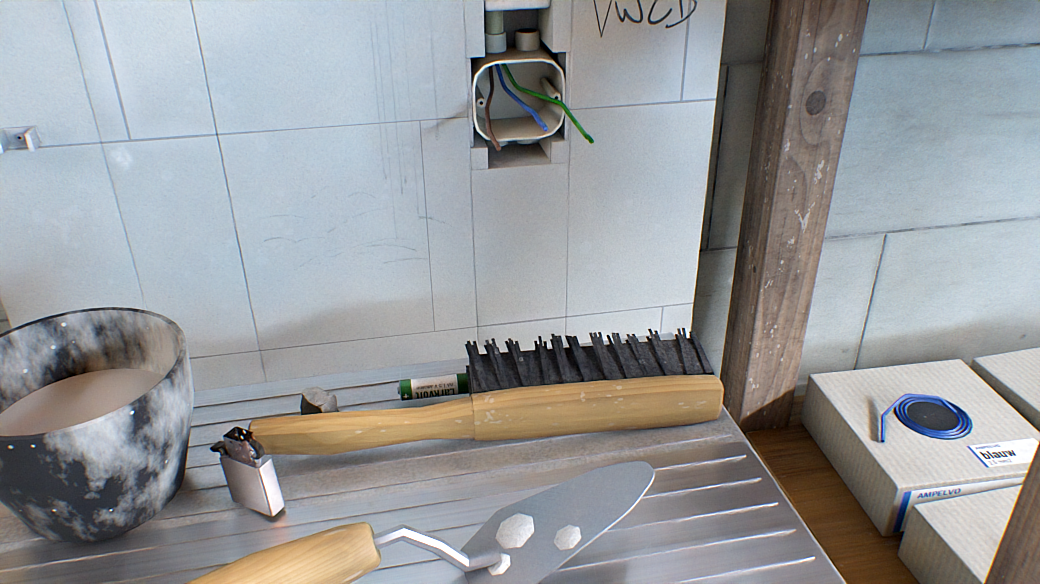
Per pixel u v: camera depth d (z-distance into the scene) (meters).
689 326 0.826
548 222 0.741
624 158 0.724
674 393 0.554
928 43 0.834
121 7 0.593
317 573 0.415
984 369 0.901
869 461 0.788
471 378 0.570
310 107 0.652
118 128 0.633
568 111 0.654
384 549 0.481
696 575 0.461
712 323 0.956
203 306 0.718
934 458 0.777
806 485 0.837
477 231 0.732
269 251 0.705
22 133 0.618
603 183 0.732
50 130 0.625
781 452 0.880
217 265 0.702
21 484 0.439
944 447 0.790
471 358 0.583
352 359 0.773
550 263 0.762
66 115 0.622
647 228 0.762
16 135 0.618
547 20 0.673
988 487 0.763
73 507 0.458
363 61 0.643
